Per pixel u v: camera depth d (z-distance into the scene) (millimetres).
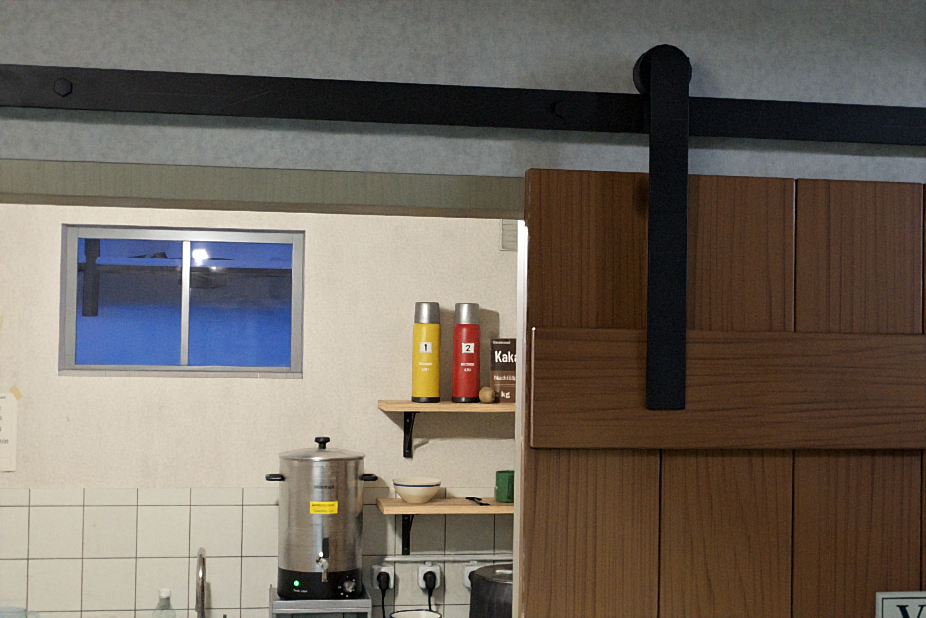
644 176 1372
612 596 1358
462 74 1381
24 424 3848
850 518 1401
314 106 1319
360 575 3757
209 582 3914
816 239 1401
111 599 3867
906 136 1421
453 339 3937
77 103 1281
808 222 1400
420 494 3859
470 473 4058
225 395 3943
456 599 4032
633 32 1412
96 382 3883
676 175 1353
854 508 1402
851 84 1452
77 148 1316
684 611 1370
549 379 1333
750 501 1384
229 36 1343
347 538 3698
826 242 1403
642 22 1414
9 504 3826
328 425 3990
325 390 3991
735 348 1365
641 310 1368
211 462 3932
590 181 1362
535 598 1344
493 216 1457
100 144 1320
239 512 3932
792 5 1442
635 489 1364
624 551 1361
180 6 1335
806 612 1391
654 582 1365
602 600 1356
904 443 1394
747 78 1432
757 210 1391
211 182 1333
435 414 4044
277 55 1350
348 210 1414
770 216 1393
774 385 1371
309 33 1356
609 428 1342
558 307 1354
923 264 1424
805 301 1398
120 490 3877
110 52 1323
